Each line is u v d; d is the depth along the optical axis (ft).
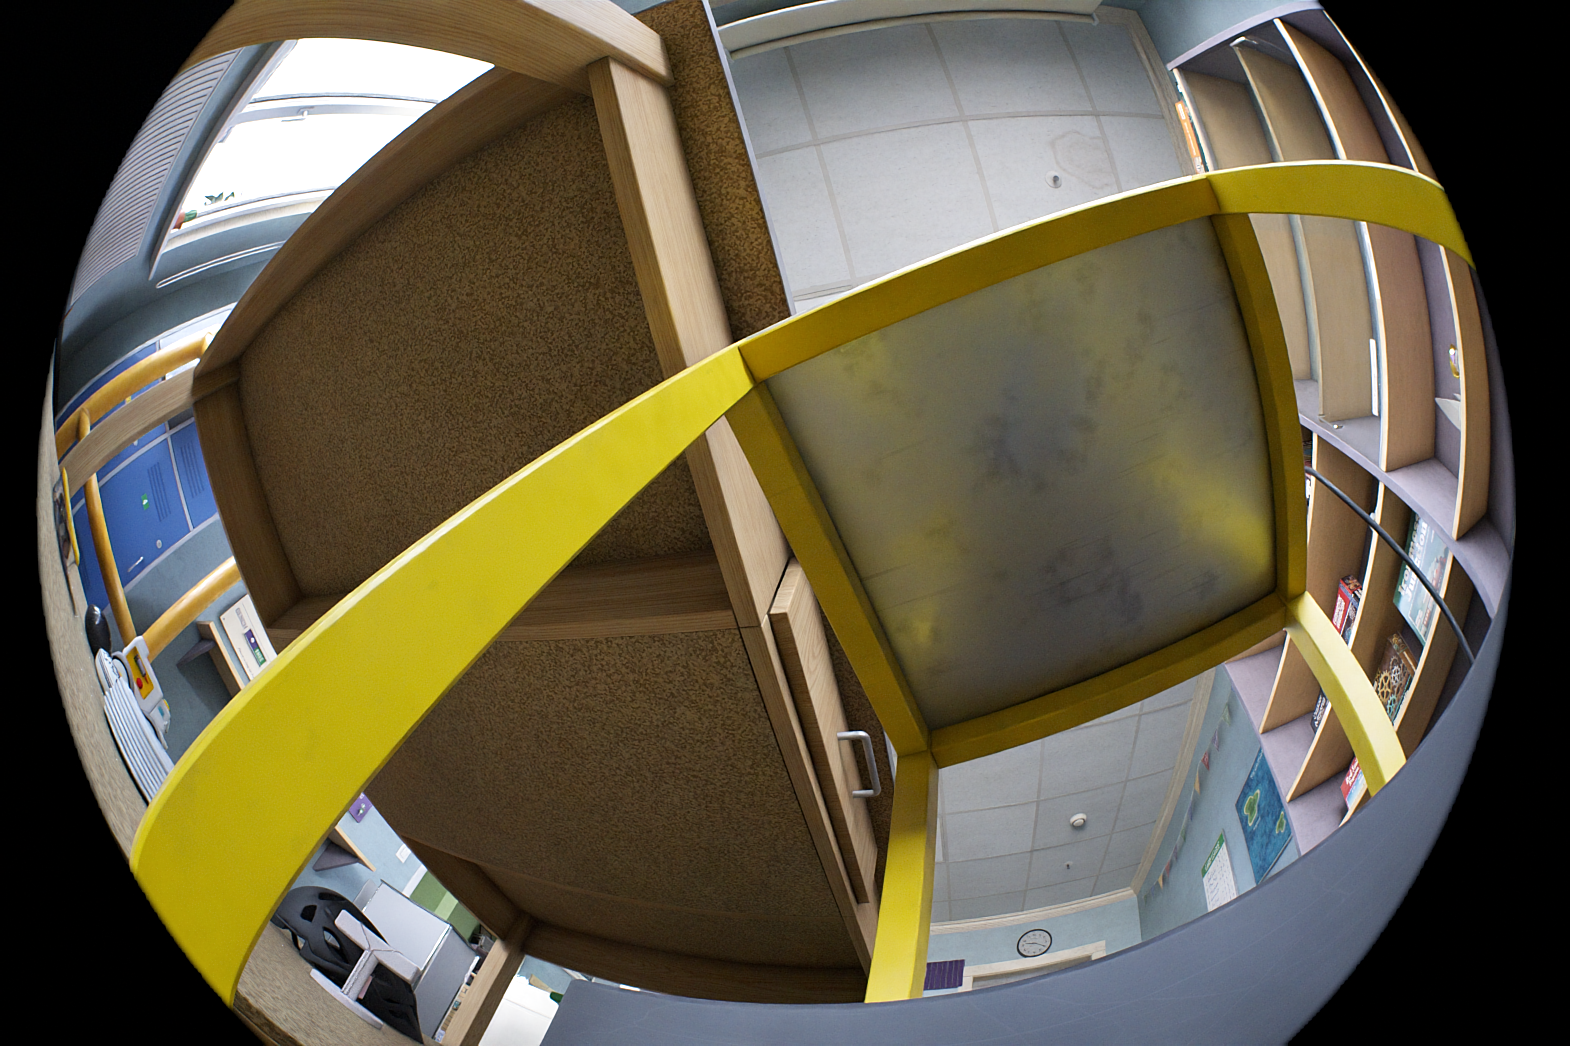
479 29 0.779
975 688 1.710
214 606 5.047
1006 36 5.517
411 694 0.378
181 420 4.525
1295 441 1.105
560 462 0.659
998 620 1.608
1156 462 1.340
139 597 3.411
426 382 2.230
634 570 2.218
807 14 5.084
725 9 5.090
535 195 1.838
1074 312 1.256
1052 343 1.299
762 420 1.417
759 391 1.414
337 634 0.332
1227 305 1.125
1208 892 6.391
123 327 2.755
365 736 0.321
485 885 4.062
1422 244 1.144
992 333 1.324
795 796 2.055
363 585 0.412
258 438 2.688
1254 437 1.231
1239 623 1.375
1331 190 0.447
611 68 1.217
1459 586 1.173
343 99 3.572
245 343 2.322
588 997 0.211
